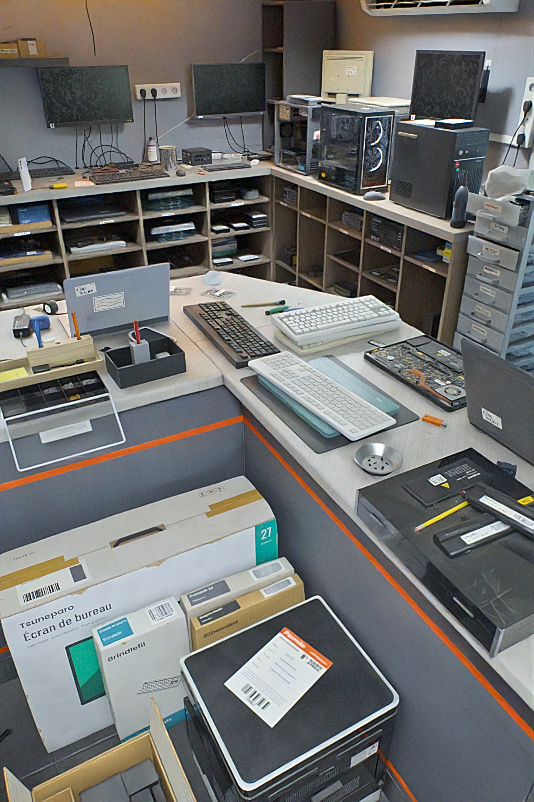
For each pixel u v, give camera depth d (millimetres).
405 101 3413
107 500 1719
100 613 1515
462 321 2836
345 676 1389
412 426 1436
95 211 3674
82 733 1703
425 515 1083
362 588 1402
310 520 1565
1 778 1623
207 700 1341
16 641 1431
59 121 3634
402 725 1397
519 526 1015
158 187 3797
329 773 1328
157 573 1544
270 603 1621
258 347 1741
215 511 1675
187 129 4103
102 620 1529
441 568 976
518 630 905
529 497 1091
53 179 3607
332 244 3615
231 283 2252
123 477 1707
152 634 1510
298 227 3831
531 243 2469
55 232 3588
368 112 2994
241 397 1587
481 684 1085
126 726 1630
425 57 3081
